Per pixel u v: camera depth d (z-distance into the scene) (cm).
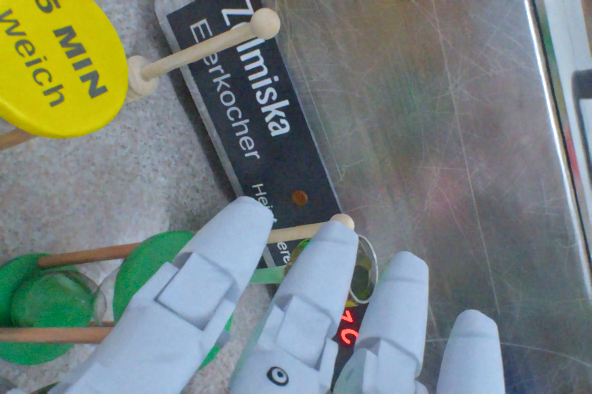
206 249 9.1
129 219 27.0
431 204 25.6
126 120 27.8
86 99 14.7
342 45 24.0
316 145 27.1
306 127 26.7
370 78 24.1
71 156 24.8
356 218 28.2
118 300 15.1
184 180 30.6
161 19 28.2
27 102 13.3
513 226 24.2
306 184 28.4
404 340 10.3
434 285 27.8
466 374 10.5
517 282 25.4
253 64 26.5
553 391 27.4
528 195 23.2
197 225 31.0
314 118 26.5
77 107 14.5
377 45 23.2
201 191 31.7
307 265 10.5
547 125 21.5
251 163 29.5
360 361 9.7
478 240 25.3
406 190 25.9
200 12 26.5
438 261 27.0
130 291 15.1
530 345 26.7
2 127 22.3
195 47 23.4
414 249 27.3
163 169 29.4
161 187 29.1
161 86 30.2
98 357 6.4
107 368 6.2
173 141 30.3
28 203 22.8
